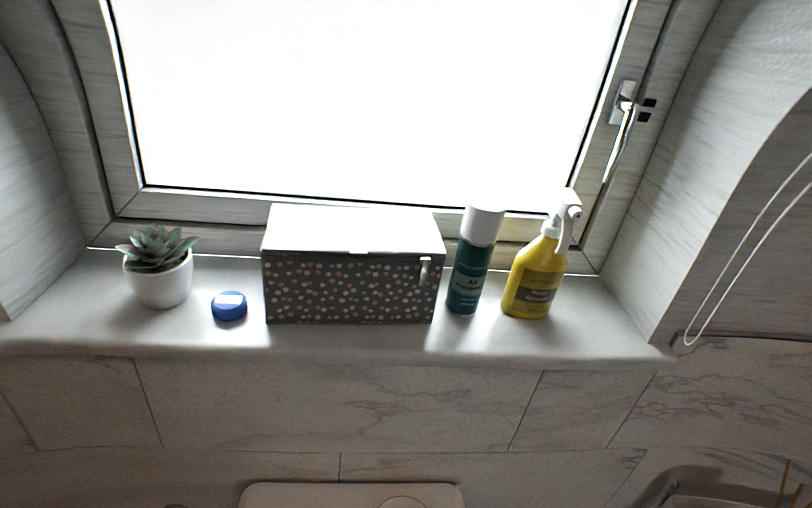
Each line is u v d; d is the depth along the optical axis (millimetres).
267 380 629
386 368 634
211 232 693
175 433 685
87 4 518
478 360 602
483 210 561
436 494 781
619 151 630
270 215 598
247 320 603
